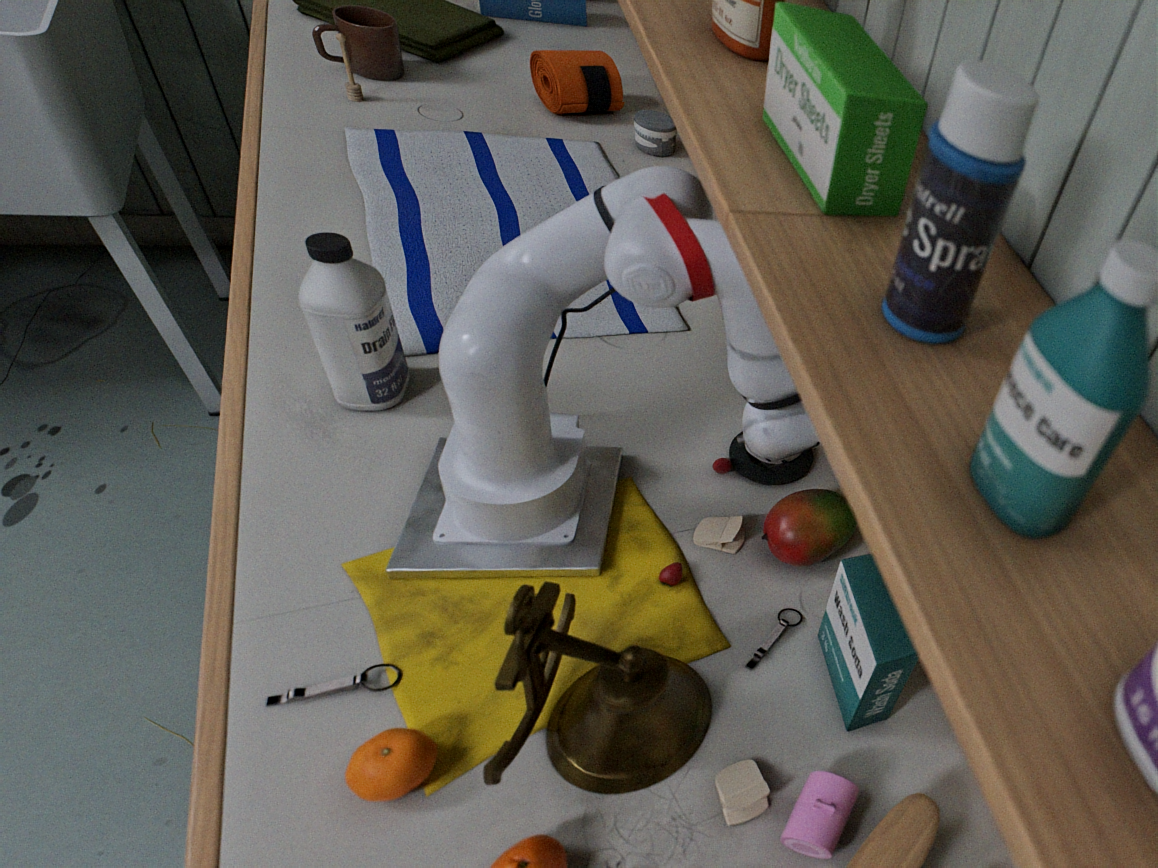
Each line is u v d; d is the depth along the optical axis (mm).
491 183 1234
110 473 1509
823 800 736
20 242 1750
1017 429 428
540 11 1633
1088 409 389
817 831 720
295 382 881
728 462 1012
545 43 1596
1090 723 394
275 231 1014
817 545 929
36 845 1138
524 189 1254
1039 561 457
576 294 791
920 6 790
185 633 1380
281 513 780
